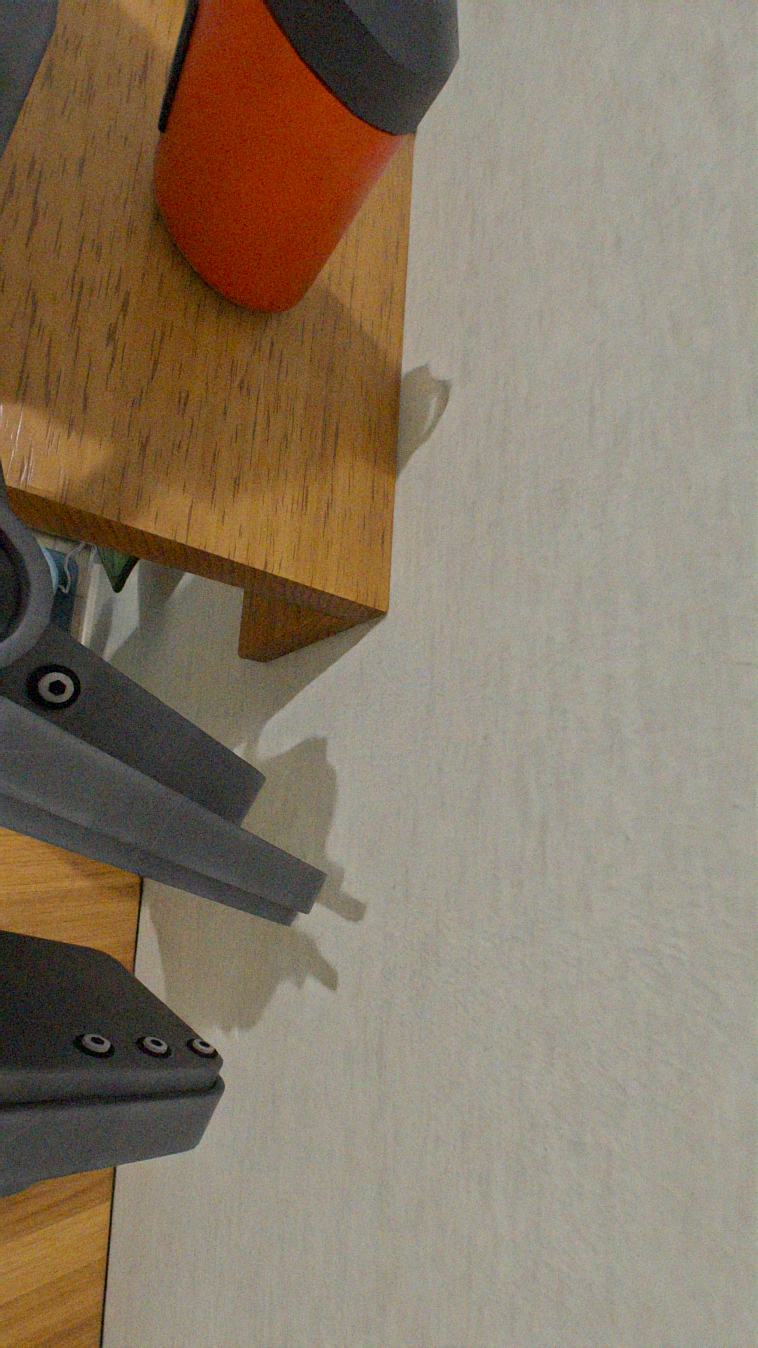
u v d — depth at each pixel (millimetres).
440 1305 108
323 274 148
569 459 109
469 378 140
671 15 100
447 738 129
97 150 107
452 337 149
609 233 107
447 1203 110
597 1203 84
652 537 92
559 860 99
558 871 99
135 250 112
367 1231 131
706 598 83
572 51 123
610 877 90
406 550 154
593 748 96
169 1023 52
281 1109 174
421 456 154
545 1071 96
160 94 117
